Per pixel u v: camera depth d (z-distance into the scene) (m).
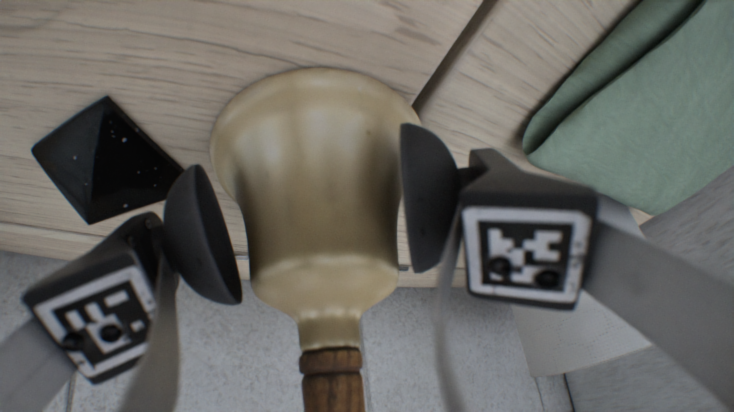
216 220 0.092
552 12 0.067
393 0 0.064
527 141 0.104
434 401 0.214
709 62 0.065
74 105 0.072
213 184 0.116
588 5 0.064
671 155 0.115
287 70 0.079
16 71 0.056
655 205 0.143
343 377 0.065
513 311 0.193
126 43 0.061
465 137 0.110
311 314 0.073
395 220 0.090
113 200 0.085
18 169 0.086
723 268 0.160
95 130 0.073
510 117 0.102
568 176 0.120
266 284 0.072
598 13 0.066
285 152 0.079
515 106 0.098
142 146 0.087
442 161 0.062
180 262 0.059
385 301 0.250
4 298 0.125
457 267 0.240
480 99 0.094
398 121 0.089
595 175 0.118
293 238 0.070
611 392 0.228
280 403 0.173
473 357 0.252
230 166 0.090
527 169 0.131
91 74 0.065
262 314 0.202
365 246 0.072
